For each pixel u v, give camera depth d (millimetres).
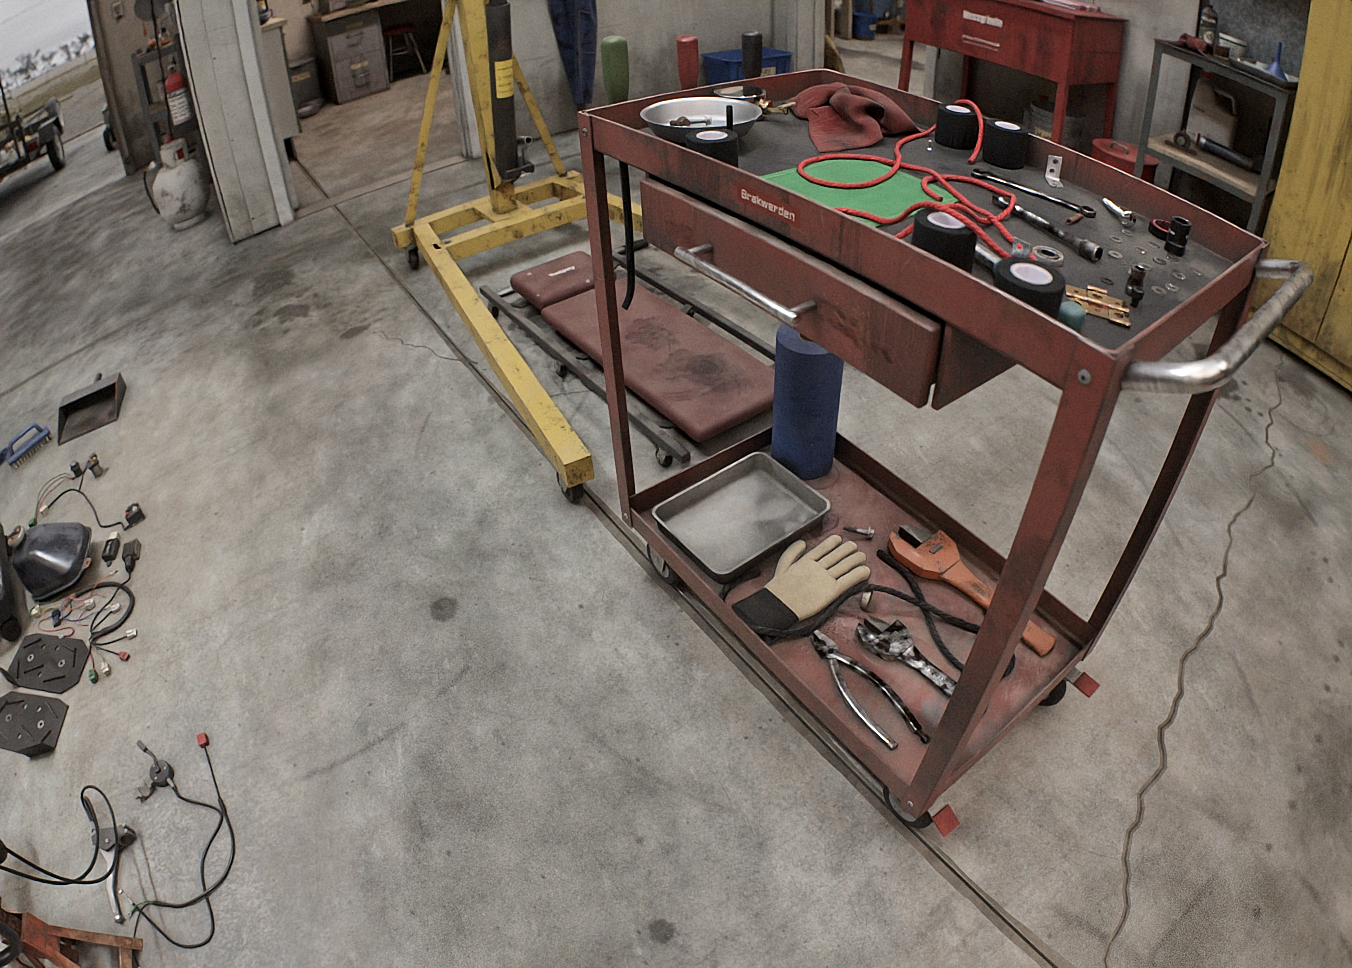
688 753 1183
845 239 635
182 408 1974
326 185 3375
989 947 896
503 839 1069
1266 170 1782
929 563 1251
